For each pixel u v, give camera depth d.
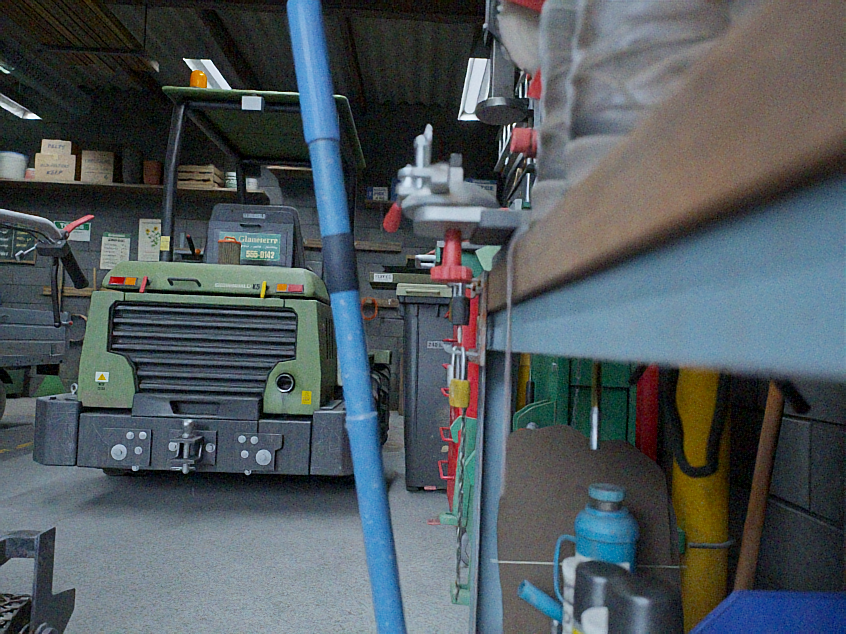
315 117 0.723
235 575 1.862
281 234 3.126
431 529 2.406
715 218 0.242
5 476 2.982
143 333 2.498
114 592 1.704
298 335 2.494
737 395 1.613
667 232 0.275
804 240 0.189
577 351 0.448
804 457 1.328
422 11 4.243
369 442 0.735
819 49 0.168
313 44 0.722
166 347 2.499
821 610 0.795
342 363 0.738
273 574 1.882
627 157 0.322
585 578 0.668
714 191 0.225
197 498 2.723
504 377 1.069
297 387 2.487
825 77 0.165
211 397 2.438
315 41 0.724
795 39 0.179
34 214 6.547
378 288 3.252
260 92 3.084
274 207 3.189
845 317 0.170
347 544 2.188
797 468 1.350
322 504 2.708
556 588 0.948
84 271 6.550
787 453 1.388
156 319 2.512
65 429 2.425
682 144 0.255
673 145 0.264
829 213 0.178
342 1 4.231
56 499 2.615
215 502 2.669
